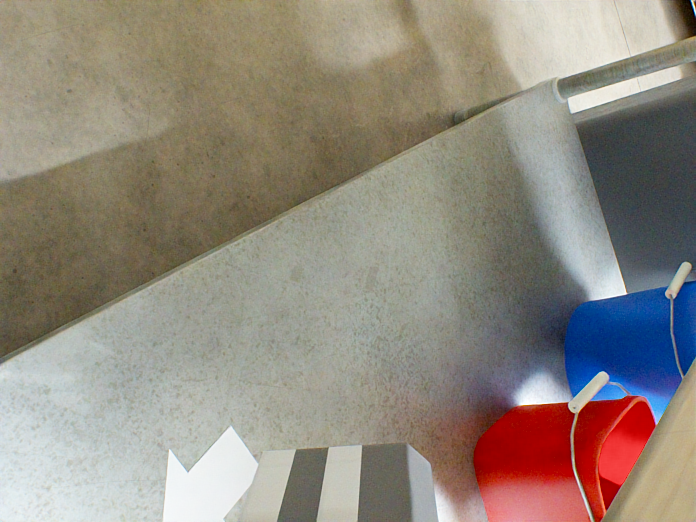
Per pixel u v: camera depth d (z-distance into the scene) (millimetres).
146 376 709
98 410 670
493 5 1763
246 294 809
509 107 1266
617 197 1524
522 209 1254
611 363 1217
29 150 904
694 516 100
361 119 1362
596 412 1015
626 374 1195
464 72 1632
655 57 1251
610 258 1480
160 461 708
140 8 1046
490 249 1168
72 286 924
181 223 1053
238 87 1160
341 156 1311
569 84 1372
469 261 1122
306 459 61
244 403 789
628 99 1568
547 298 1278
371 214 974
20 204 888
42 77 927
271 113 1203
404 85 1469
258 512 53
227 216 1113
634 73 1287
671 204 1451
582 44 2099
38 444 626
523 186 1266
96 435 665
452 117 1576
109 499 666
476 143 1177
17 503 607
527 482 993
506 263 1196
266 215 1169
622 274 1592
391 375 963
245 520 52
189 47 1100
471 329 1104
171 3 1086
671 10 2712
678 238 1471
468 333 1097
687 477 109
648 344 1168
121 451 681
